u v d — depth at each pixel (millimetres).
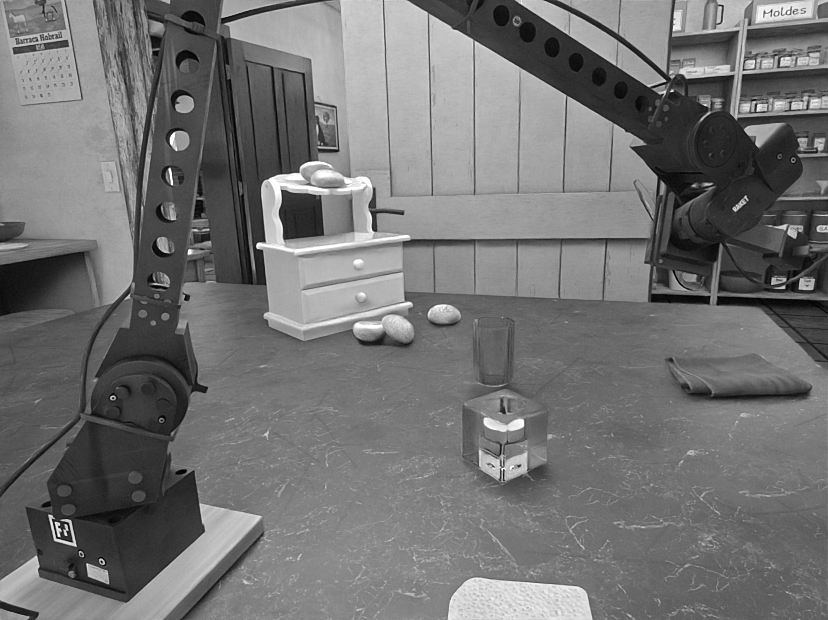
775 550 478
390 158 1630
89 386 910
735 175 542
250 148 4022
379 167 1643
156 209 403
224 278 4291
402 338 1065
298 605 433
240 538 489
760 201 563
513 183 1582
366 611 425
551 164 1549
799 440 663
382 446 680
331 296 1147
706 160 527
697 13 4267
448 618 400
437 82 1550
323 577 463
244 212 4116
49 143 2260
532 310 1305
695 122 522
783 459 622
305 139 4582
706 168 529
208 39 387
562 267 1617
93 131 2171
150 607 412
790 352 966
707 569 458
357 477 613
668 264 661
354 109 1613
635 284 1590
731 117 524
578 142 1521
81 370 402
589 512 538
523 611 404
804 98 4058
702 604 422
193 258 2624
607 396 806
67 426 381
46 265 2331
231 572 472
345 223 5774
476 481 598
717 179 536
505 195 1579
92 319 1351
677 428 703
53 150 2262
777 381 789
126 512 421
